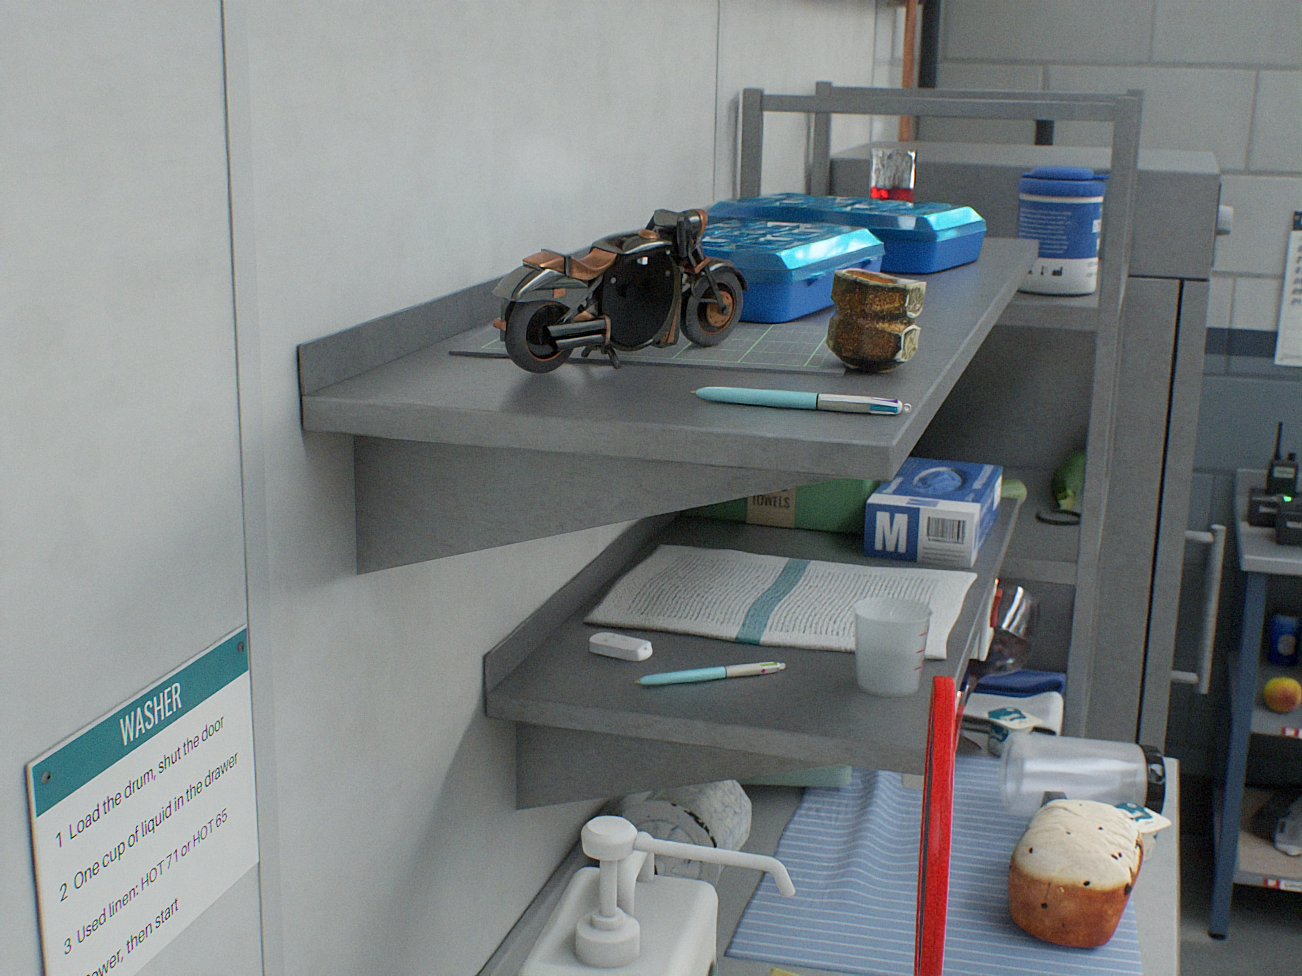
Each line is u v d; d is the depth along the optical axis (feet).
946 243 5.995
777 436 3.524
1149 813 6.592
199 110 3.329
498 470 4.004
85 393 3.053
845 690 5.167
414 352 4.352
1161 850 6.658
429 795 4.774
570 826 6.063
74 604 3.079
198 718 3.501
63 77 2.912
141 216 3.171
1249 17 12.176
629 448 3.622
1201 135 12.454
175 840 3.457
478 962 5.278
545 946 4.298
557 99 5.264
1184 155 9.803
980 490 6.646
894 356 4.117
